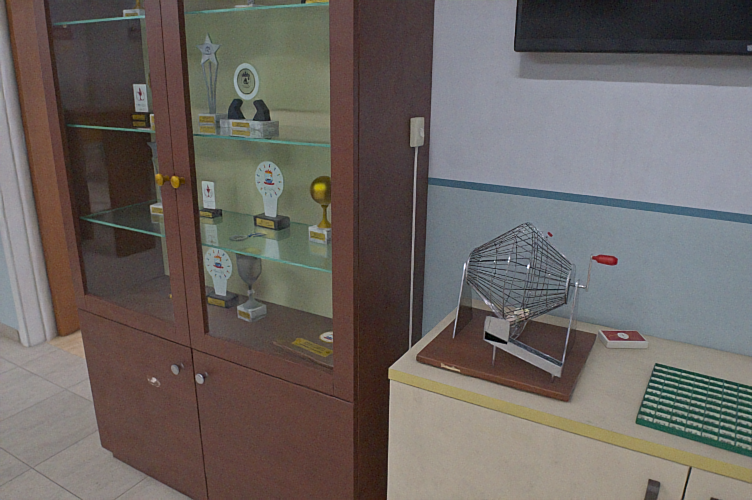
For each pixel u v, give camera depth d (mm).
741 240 1200
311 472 1510
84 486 1954
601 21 1151
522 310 1251
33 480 1972
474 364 1169
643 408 1040
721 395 1081
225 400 1611
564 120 1322
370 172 1256
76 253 1799
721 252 1226
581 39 1180
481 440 1129
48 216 2863
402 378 1183
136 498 1907
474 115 1427
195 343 1611
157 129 1460
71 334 3088
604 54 1241
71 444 2176
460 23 1382
